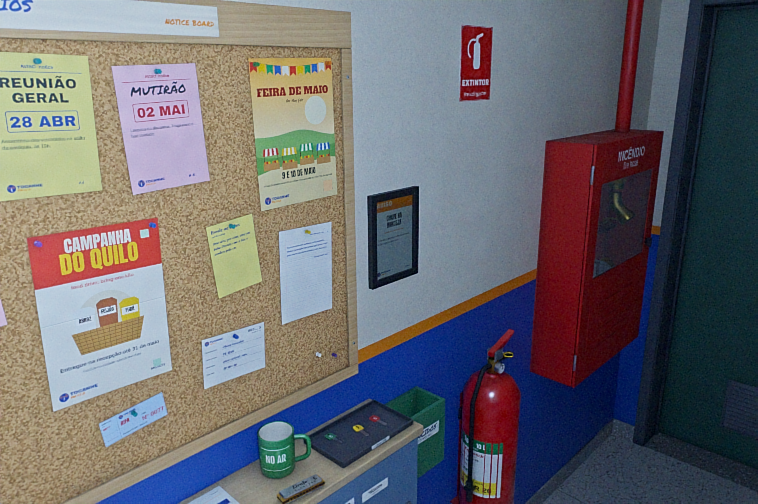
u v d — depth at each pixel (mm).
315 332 1387
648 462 2875
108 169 973
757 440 2775
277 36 1151
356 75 1348
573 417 2692
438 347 1797
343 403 1531
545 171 2053
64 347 976
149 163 1020
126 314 1042
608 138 2078
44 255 926
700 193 2722
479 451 1843
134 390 1082
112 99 957
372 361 1583
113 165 978
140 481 1145
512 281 2048
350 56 1295
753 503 2597
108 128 961
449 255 1747
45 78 881
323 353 1419
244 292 1218
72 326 979
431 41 1510
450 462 1978
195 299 1138
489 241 1891
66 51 895
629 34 2185
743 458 2836
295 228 1283
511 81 1808
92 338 1007
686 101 2521
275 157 1209
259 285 1242
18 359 929
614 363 2948
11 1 828
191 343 1150
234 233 1172
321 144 1290
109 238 995
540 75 1923
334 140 1315
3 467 944
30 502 985
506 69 1776
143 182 1018
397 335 1640
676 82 2544
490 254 1910
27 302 923
